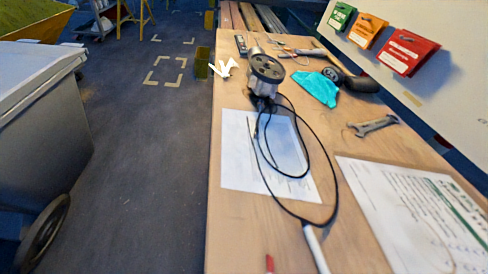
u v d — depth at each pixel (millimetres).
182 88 1383
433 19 415
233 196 301
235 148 373
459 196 319
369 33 551
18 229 588
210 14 2531
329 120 453
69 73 667
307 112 471
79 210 725
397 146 401
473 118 340
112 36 2068
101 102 1215
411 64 428
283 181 325
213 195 300
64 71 616
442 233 274
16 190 525
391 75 500
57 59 585
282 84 566
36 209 617
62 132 673
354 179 333
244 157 358
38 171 590
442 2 401
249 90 532
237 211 284
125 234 673
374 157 375
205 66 1431
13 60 562
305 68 653
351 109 490
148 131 1048
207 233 261
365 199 307
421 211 297
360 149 389
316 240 261
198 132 1062
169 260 624
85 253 626
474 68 344
